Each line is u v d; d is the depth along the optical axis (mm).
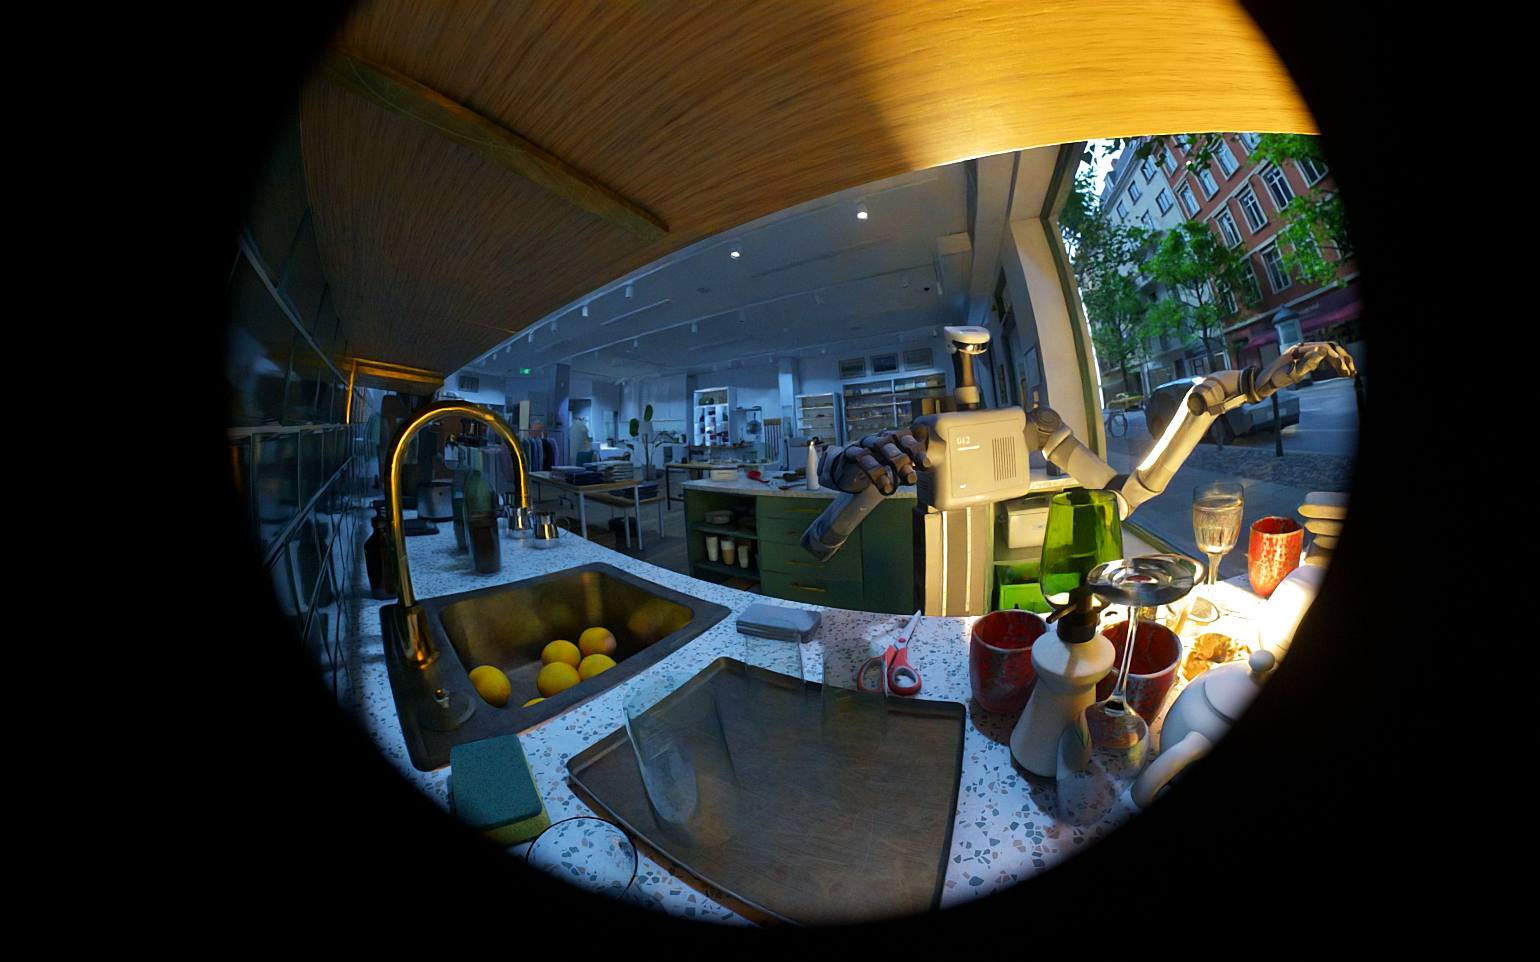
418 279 188
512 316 302
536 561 598
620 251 215
